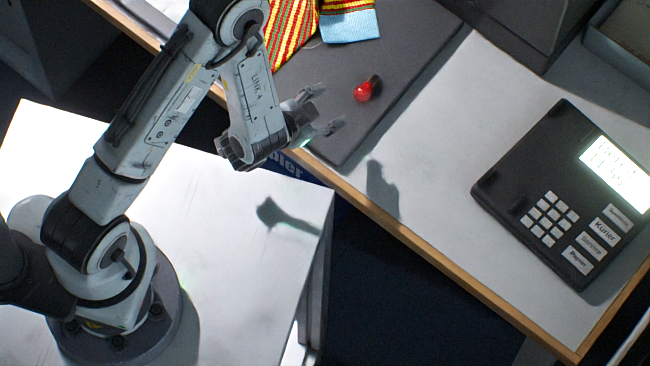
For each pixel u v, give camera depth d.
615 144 2.028
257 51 1.610
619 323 2.745
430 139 2.064
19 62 2.856
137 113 1.574
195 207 1.966
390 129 2.068
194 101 1.590
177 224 1.958
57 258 1.674
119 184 1.584
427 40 2.098
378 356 2.715
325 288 2.326
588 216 1.997
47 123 2.004
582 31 2.128
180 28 1.552
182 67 1.553
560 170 2.020
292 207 1.969
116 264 1.680
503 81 2.098
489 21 2.065
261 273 1.936
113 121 1.581
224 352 1.898
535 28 1.993
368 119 2.053
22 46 2.839
